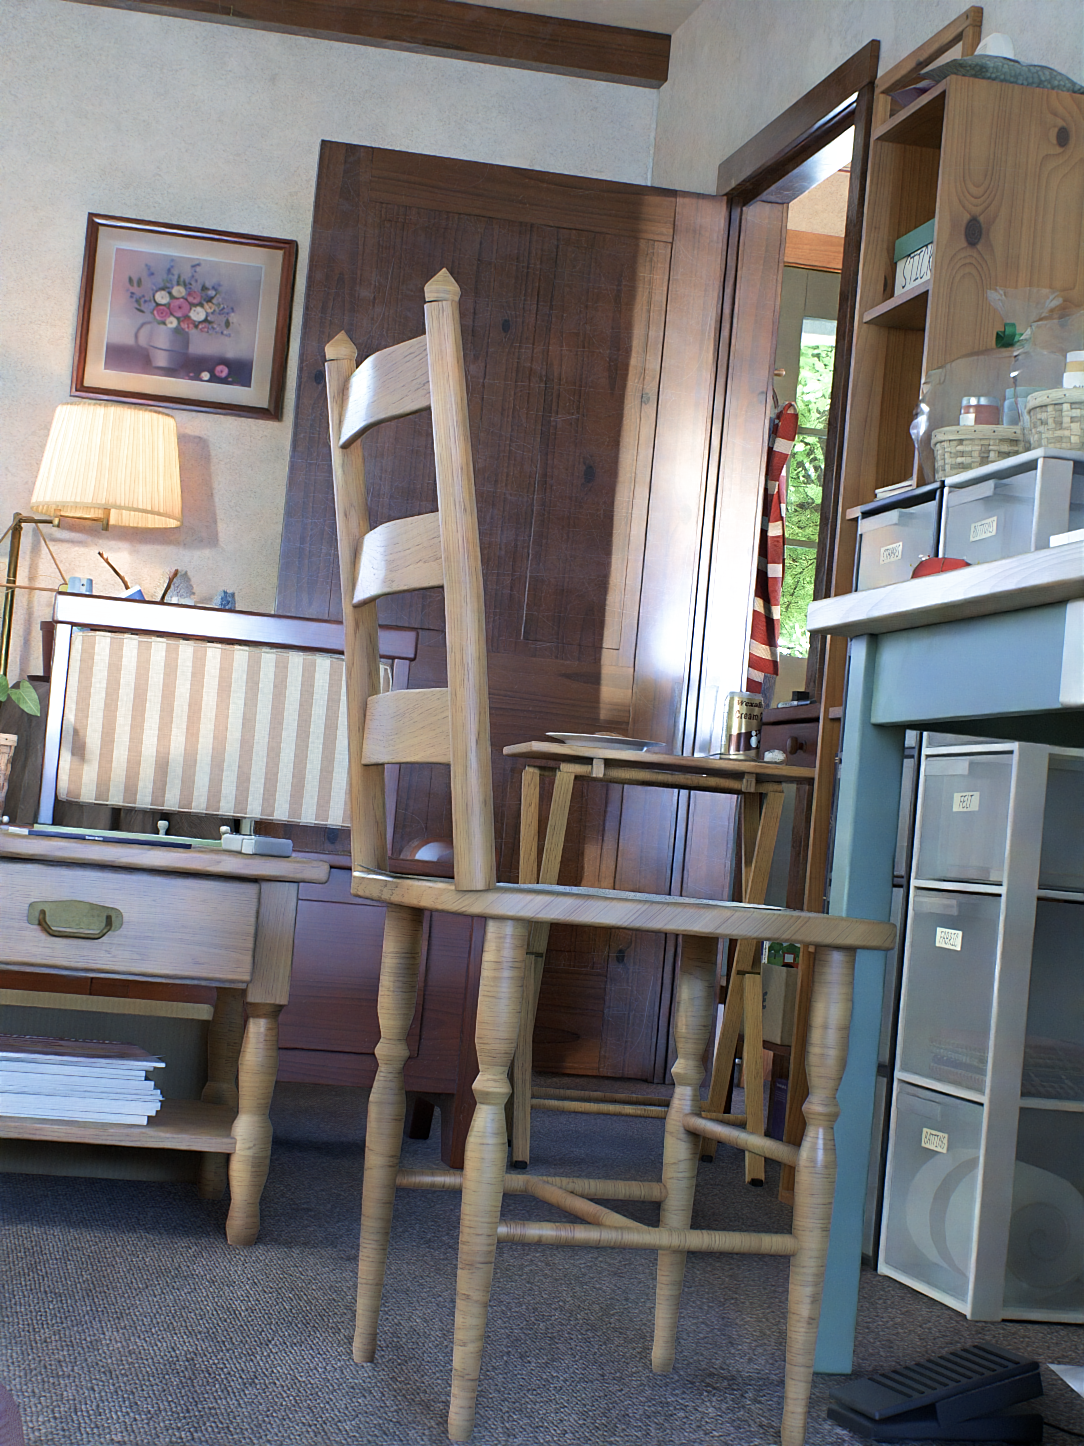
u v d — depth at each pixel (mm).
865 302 4277
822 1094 2402
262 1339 2677
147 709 4588
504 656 6170
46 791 4560
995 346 3819
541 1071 6310
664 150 7055
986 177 3967
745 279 6351
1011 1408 2516
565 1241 2332
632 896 2459
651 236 6263
